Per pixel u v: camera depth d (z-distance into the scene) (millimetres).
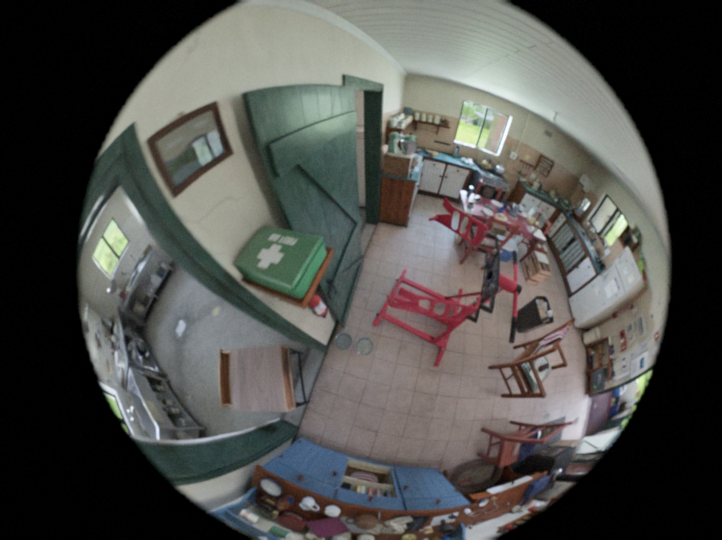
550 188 2541
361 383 1513
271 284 448
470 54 502
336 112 649
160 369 1050
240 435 598
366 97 1307
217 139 258
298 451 820
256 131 297
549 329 1718
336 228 1072
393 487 624
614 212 983
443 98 2147
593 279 1435
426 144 3059
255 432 735
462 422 1209
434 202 3388
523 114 1688
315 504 290
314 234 789
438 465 925
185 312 1758
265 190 522
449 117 2427
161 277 1847
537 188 2569
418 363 1634
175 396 921
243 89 236
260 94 241
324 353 1683
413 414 1315
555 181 2341
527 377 1039
